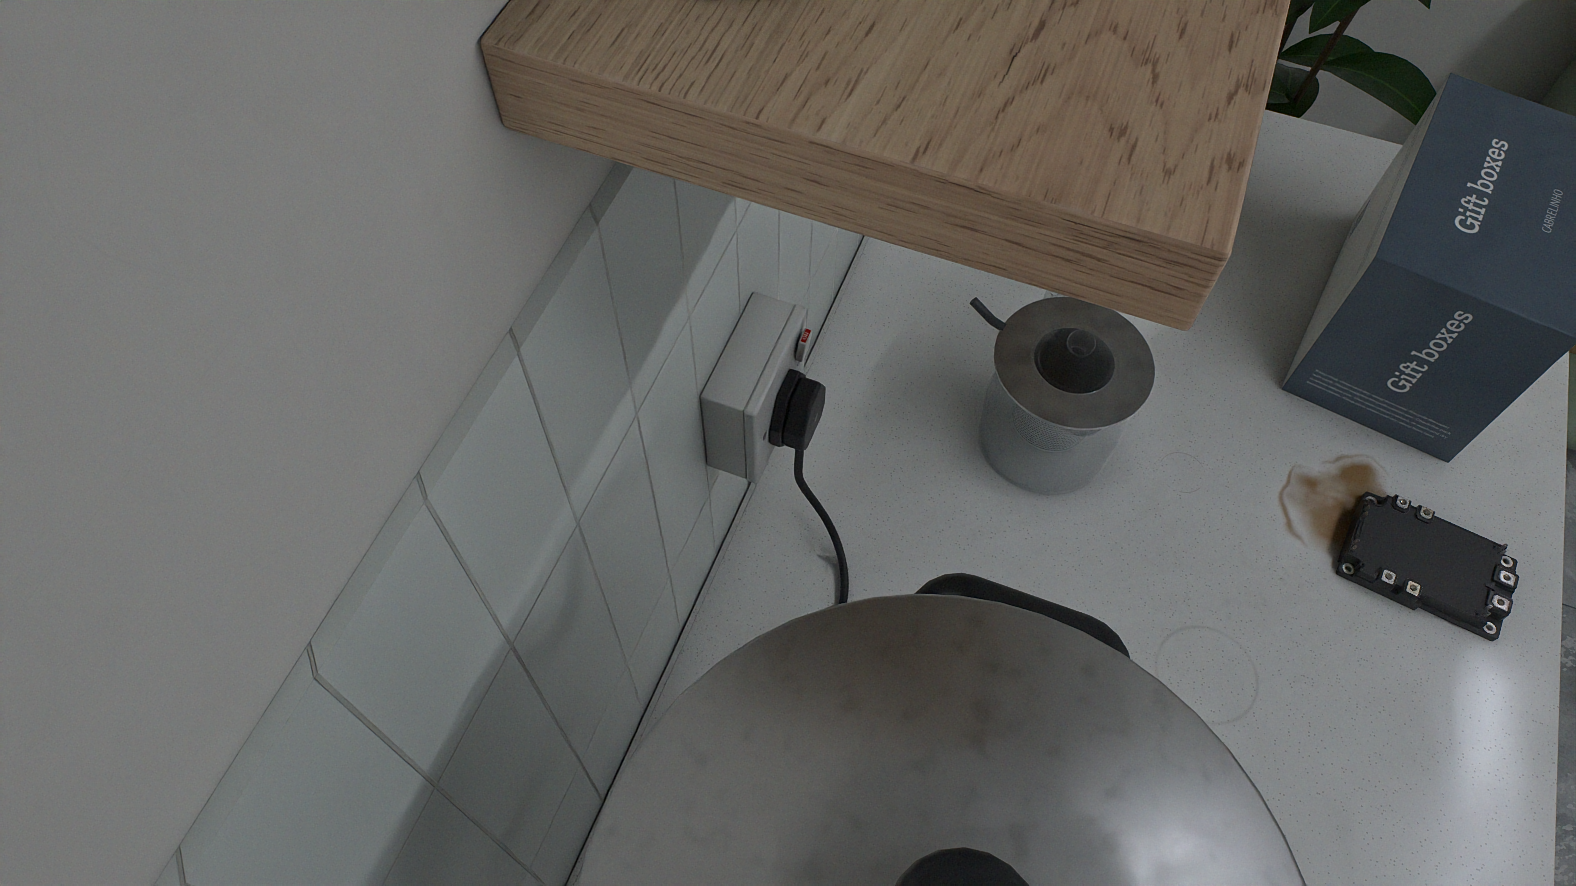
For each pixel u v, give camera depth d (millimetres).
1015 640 382
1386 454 892
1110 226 291
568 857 708
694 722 367
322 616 346
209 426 268
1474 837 741
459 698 452
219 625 297
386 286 321
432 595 397
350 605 349
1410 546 832
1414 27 1981
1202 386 924
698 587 819
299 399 299
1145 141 304
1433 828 743
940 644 379
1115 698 371
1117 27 328
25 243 205
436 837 477
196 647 291
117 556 253
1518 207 802
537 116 340
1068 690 370
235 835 324
